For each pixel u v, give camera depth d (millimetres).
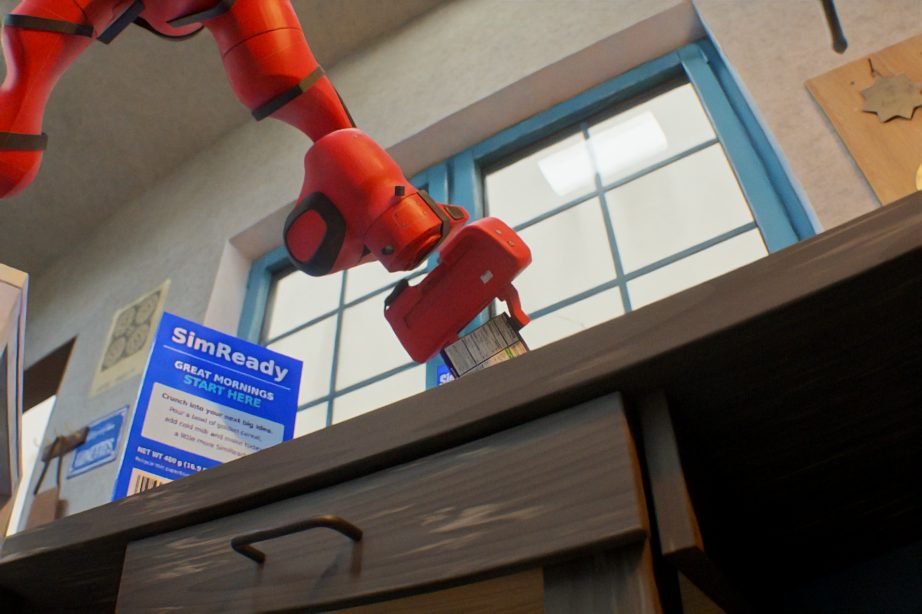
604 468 436
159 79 2745
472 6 2385
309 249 857
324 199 839
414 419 533
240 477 603
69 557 726
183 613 557
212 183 2723
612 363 466
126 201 3219
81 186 3134
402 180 840
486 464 487
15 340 505
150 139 2966
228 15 832
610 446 443
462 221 881
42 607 907
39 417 6510
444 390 533
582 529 419
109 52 2625
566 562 431
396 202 813
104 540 677
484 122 2034
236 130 2928
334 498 544
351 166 820
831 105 1245
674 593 428
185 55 2672
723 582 449
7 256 3449
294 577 518
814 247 427
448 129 2050
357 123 2303
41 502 2001
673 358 452
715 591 463
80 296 2918
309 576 511
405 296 855
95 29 796
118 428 2041
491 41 2150
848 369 470
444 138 2073
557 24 2002
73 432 2128
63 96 2757
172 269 2468
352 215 833
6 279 467
